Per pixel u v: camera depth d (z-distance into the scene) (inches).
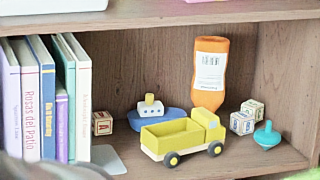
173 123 57.35
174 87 63.81
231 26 63.47
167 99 64.03
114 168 54.61
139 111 60.42
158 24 48.26
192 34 62.39
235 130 61.60
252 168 56.01
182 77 63.71
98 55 60.00
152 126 56.27
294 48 58.68
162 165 55.63
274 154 58.44
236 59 64.98
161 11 49.34
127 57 61.03
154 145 54.46
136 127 60.34
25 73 48.54
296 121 59.34
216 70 60.11
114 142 58.79
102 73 60.78
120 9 49.22
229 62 64.84
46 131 50.09
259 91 65.32
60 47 52.31
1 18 45.85
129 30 60.13
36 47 51.44
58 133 50.84
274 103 62.76
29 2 46.31
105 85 61.32
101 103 61.85
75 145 52.23
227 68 65.01
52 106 49.51
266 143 57.44
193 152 57.97
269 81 63.32
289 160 57.60
